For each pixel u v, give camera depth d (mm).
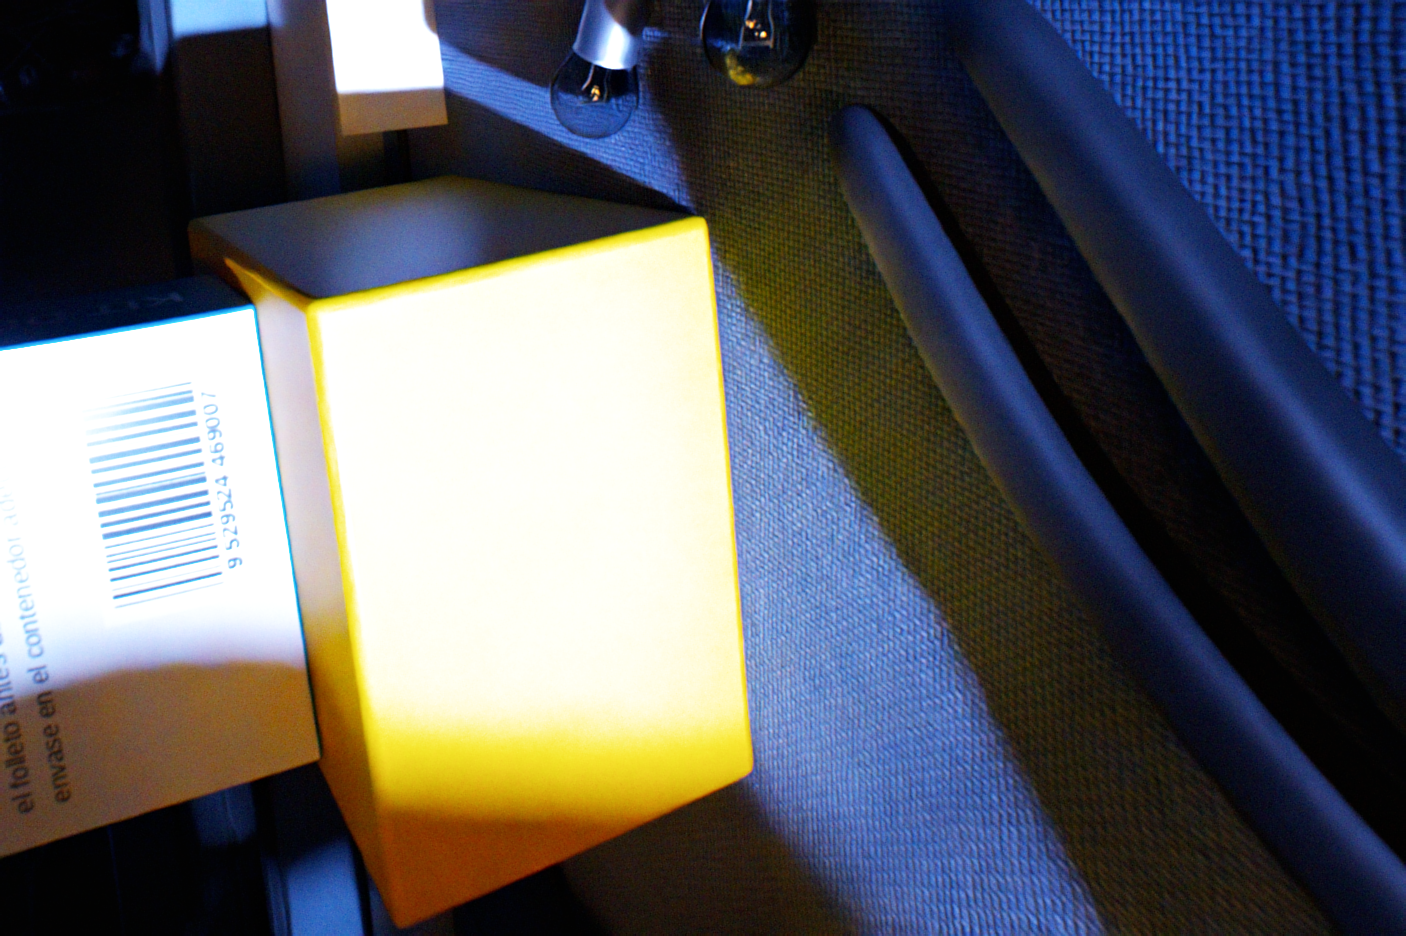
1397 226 106
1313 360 111
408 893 198
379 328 208
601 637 217
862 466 191
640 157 261
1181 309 117
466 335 213
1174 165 129
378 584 203
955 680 170
